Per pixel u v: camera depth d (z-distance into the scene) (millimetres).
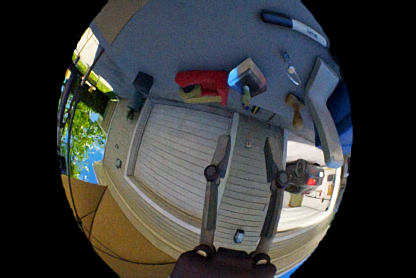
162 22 100
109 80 1659
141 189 1753
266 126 1594
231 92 253
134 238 512
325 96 54
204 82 205
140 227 1307
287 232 856
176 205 1715
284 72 119
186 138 2063
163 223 1433
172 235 1320
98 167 1927
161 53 179
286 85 141
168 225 1404
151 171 2020
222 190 1429
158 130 2268
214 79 190
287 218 1661
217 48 145
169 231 1363
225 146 82
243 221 1216
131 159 2049
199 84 222
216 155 78
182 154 1988
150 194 1784
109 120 3251
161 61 205
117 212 659
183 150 2006
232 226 1230
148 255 423
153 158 2104
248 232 1116
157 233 1356
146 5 52
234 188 1431
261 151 1493
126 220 659
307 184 1698
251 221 1178
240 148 1579
